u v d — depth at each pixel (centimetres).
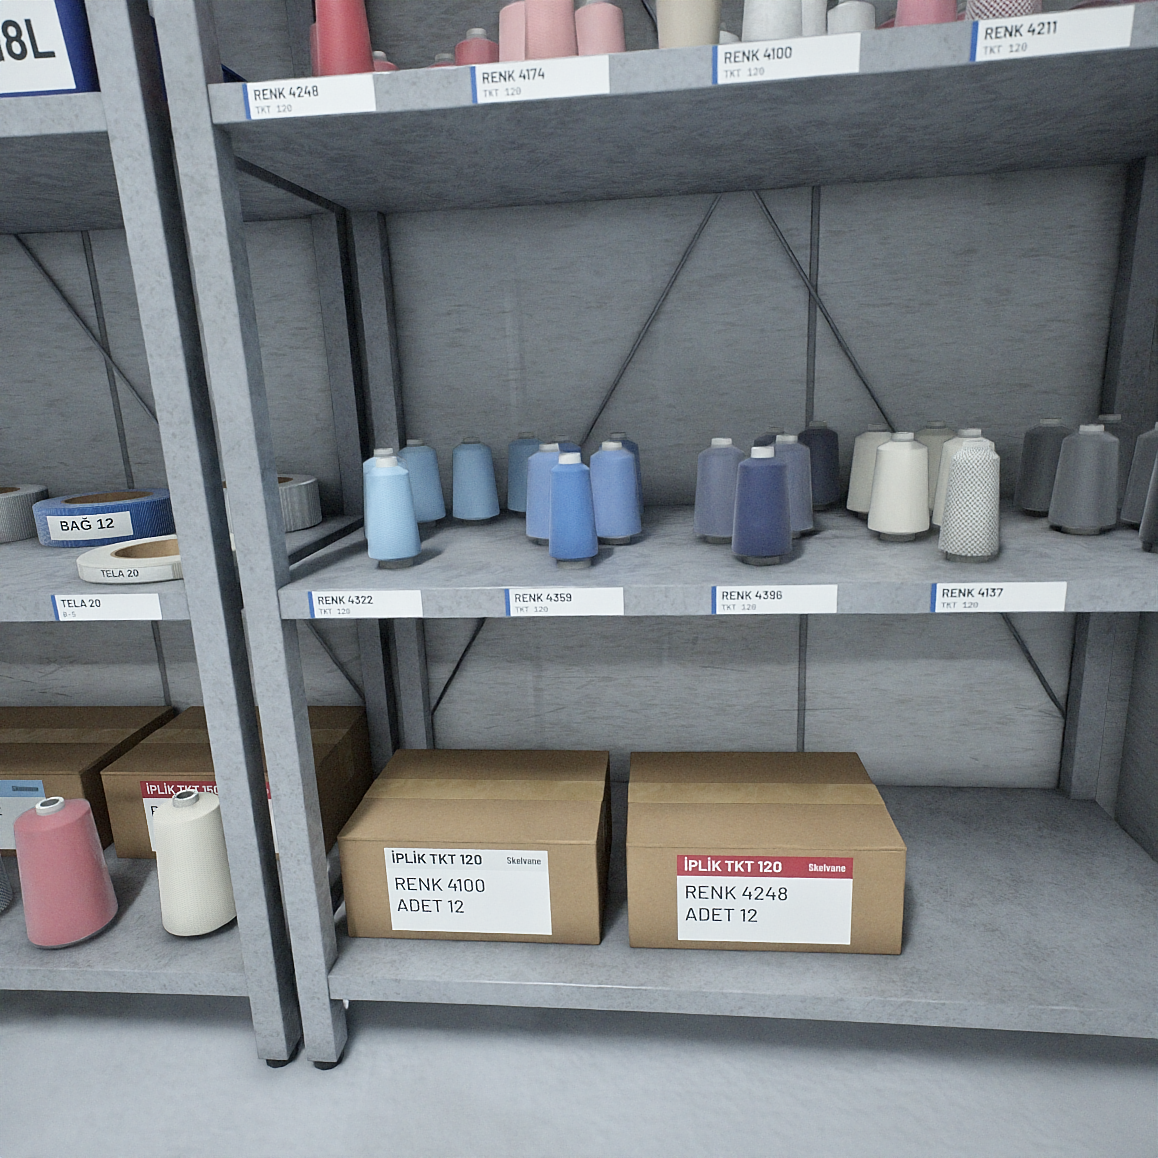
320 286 113.6
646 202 111.0
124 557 93.7
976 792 123.3
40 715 132.6
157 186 72.4
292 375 121.6
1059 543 86.0
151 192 72.4
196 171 71.6
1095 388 111.1
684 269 112.6
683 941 92.7
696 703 127.8
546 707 130.5
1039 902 98.7
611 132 77.8
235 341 74.9
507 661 129.2
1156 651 114.0
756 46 65.3
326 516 121.3
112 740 122.0
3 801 115.2
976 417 113.4
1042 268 108.2
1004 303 109.7
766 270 111.6
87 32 74.0
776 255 111.0
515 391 118.9
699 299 113.3
